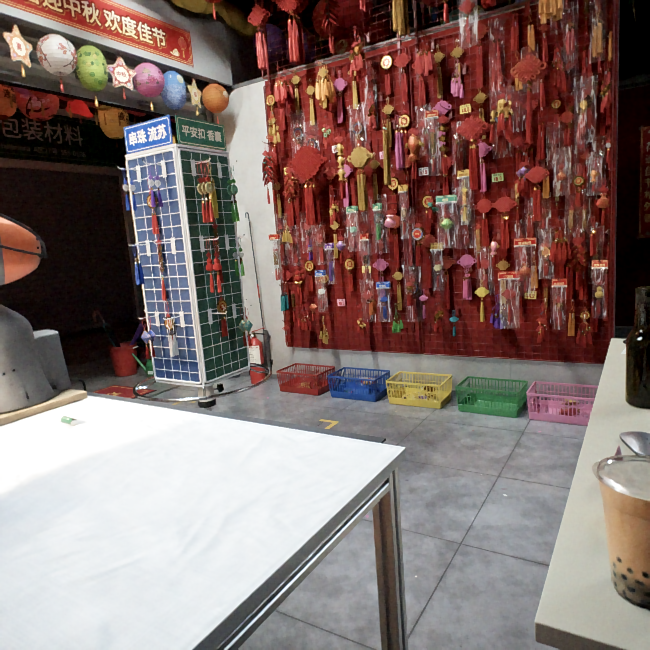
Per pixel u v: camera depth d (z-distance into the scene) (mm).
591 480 830
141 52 3425
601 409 1135
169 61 3627
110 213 8297
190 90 3788
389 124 3541
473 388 3273
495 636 1494
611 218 2888
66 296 7690
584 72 2886
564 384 3233
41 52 2856
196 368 2122
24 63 3049
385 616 868
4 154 6740
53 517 699
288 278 4212
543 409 3280
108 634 476
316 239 4001
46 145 7209
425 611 1614
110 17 3222
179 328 2133
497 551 1885
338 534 684
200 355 2101
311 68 3816
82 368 5533
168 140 1980
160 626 481
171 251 2078
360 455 824
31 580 565
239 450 881
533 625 1525
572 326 3159
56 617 503
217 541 613
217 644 478
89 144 7766
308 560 632
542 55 3026
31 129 7029
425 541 1979
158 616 494
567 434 2874
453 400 3591
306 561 631
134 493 752
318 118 3858
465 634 1510
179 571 561
